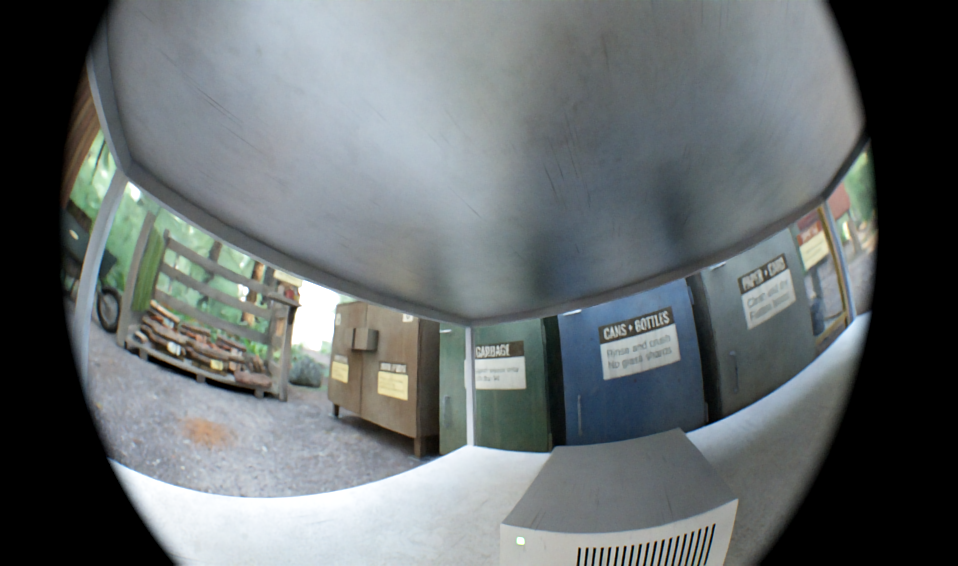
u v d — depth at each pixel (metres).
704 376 0.594
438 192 0.269
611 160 0.222
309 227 0.328
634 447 0.315
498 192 0.271
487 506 0.363
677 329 0.649
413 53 0.139
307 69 0.134
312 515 0.224
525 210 0.303
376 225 0.328
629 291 0.682
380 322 1.545
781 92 0.079
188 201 0.234
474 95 0.169
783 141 0.125
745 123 0.137
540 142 0.208
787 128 0.106
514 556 0.163
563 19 0.117
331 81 0.147
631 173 0.237
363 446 1.106
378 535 0.233
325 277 0.499
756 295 0.446
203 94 0.113
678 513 0.095
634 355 0.722
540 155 0.222
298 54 0.122
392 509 0.327
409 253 0.409
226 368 1.145
